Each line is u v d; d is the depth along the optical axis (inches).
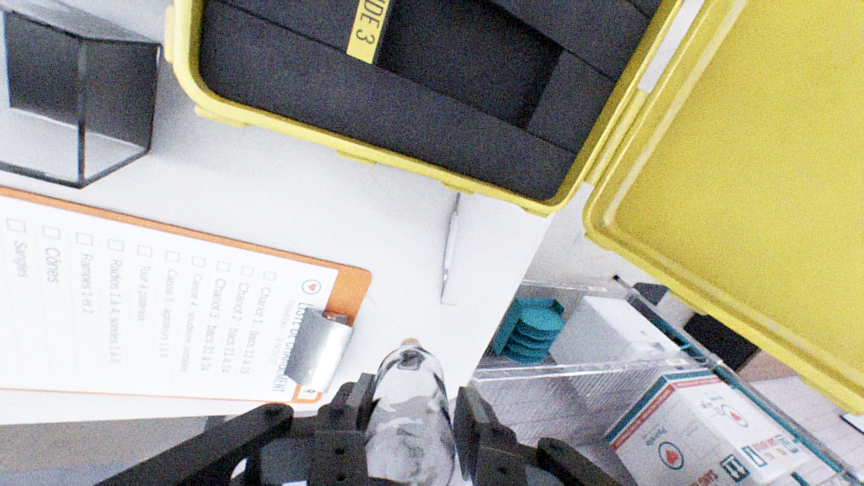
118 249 9.60
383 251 12.72
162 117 8.37
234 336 12.56
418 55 7.13
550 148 8.68
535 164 8.81
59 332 10.36
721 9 7.15
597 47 7.57
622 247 8.29
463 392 5.34
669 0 7.27
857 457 68.82
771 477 30.82
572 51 7.46
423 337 16.02
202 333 12.05
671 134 8.33
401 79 6.74
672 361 43.11
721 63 7.50
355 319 14.13
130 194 9.08
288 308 12.62
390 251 12.82
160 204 9.46
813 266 6.15
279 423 3.43
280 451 3.46
